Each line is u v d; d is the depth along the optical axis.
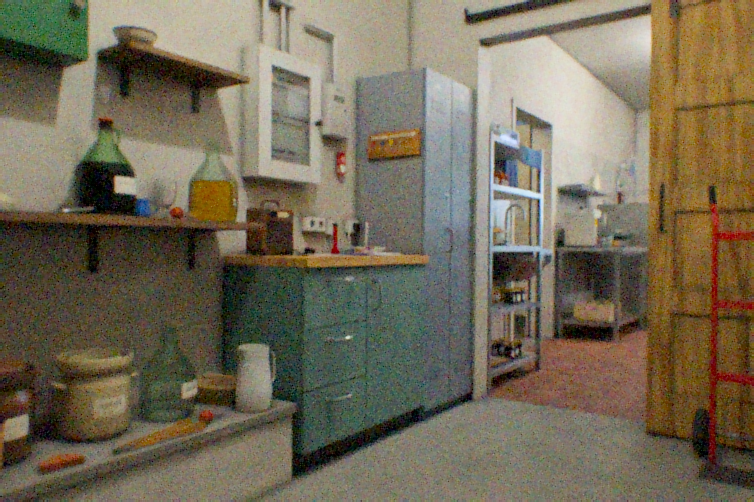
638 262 6.741
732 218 2.704
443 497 2.143
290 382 2.314
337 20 3.143
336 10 3.136
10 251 1.857
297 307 2.292
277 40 2.787
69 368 1.775
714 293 2.486
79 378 1.790
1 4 1.686
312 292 2.308
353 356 2.525
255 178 2.675
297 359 2.293
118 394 1.836
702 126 2.772
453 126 3.264
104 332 2.111
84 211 1.765
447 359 3.241
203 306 2.460
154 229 2.270
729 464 2.496
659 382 2.867
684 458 2.563
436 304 3.136
